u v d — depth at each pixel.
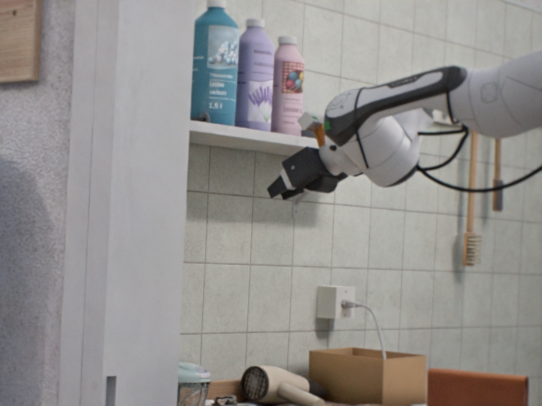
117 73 1.747
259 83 2.773
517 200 3.833
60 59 1.837
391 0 3.340
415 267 3.468
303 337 3.139
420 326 3.496
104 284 1.751
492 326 3.762
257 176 2.993
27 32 1.858
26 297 1.874
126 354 1.780
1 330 1.909
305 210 3.124
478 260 3.692
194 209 2.847
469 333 3.674
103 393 1.752
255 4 2.964
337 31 3.185
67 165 1.823
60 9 1.840
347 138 2.185
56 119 1.840
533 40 3.862
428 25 3.465
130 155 1.770
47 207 1.848
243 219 2.964
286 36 2.873
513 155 3.806
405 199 3.422
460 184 3.609
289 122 2.857
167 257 1.829
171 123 1.824
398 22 3.366
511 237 3.817
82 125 1.787
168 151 1.822
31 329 1.865
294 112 2.861
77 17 1.798
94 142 1.770
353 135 2.178
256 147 2.864
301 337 3.133
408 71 3.407
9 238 1.901
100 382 1.752
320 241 3.171
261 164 3.002
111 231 1.751
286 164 2.363
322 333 3.191
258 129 2.775
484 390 2.688
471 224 3.572
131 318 1.784
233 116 2.704
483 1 3.655
